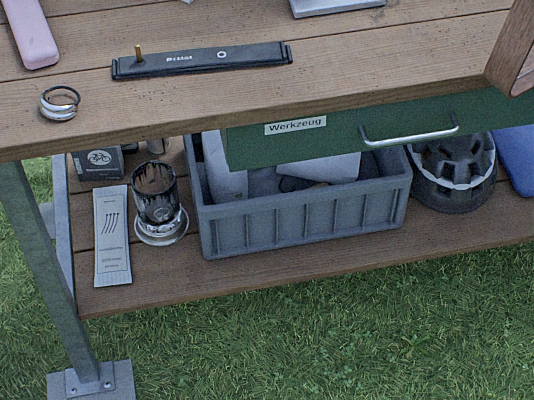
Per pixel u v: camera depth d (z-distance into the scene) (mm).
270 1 1283
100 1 1287
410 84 1176
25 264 1943
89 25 1254
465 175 1642
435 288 1895
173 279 1614
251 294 1890
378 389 1750
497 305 1867
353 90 1169
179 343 1801
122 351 1808
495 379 1761
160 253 1650
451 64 1198
